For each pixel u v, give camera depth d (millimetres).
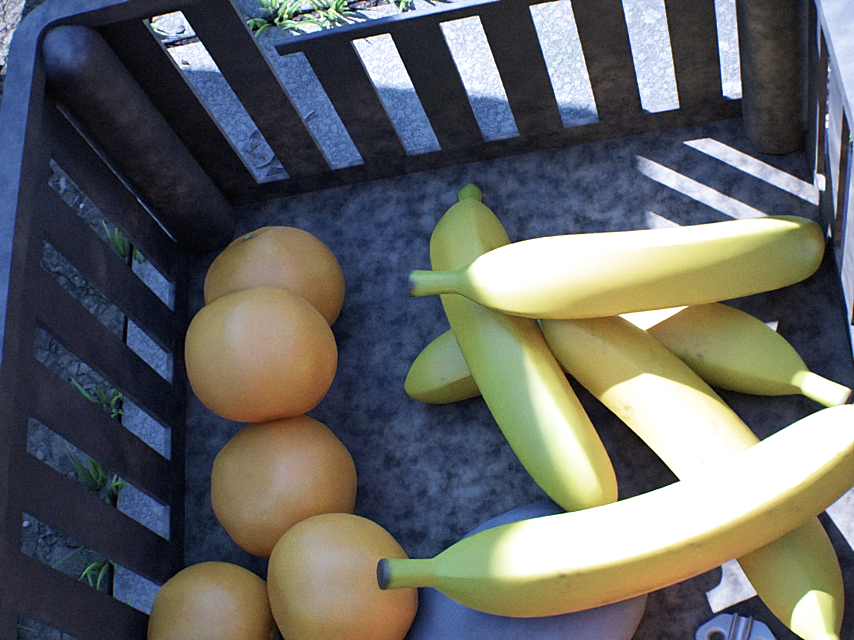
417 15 495
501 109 816
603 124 571
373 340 567
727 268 475
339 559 453
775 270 489
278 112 548
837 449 421
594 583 432
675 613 487
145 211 565
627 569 432
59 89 480
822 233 518
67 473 784
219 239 598
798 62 495
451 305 502
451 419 543
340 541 459
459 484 530
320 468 495
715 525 430
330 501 496
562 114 804
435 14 494
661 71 800
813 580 447
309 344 485
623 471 516
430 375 526
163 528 536
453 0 863
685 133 573
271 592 475
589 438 468
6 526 407
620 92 549
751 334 495
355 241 590
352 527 466
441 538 522
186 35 912
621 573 432
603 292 463
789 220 501
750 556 462
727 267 475
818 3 400
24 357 437
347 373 563
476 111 820
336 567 452
